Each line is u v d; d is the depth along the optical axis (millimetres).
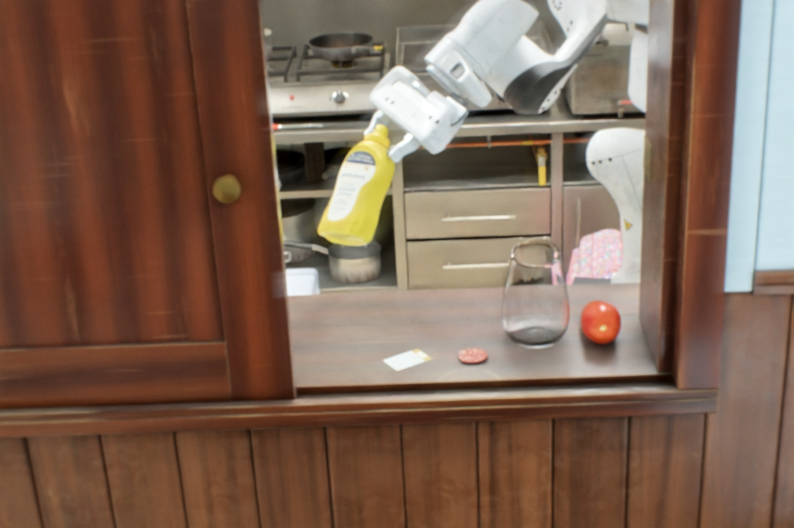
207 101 1327
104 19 1299
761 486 1558
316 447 1539
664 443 1533
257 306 1426
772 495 1564
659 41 1393
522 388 1493
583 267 3734
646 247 1534
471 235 4156
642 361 1515
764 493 1562
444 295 1707
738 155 1380
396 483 1559
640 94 2329
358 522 1584
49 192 1378
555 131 3994
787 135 1370
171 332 1448
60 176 1370
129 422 1470
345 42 4280
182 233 1397
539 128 3990
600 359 1525
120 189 1376
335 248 4314
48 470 1556
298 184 4376
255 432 1530
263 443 1537
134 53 1314
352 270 4251
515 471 1551
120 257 1410
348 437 1533
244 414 1467
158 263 1412
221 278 1412
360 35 4259
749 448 1535
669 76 1343
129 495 1570
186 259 1410
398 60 4156
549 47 4088
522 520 1581
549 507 1573
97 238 1400
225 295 1420
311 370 1532
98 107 1338
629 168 2367
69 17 1298
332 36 4274
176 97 1333
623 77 3910
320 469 1552
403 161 4380
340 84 4053
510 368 1514
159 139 1352
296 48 4538
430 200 4106
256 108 1330
